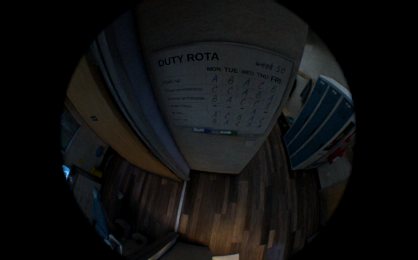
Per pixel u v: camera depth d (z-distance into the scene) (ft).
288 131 5.630
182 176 4.447
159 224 3.287
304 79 4.016
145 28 0.627
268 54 0.848
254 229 2.996
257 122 1.944
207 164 4.374
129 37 0.581
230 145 2.872
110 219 2.396
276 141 6.641
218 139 2.720
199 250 2.153
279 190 4.247
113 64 0.578
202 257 1.612
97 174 3.949
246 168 5.549
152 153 2.567
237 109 1.790
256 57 0.950
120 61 0.664
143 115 1.528
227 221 3.582
